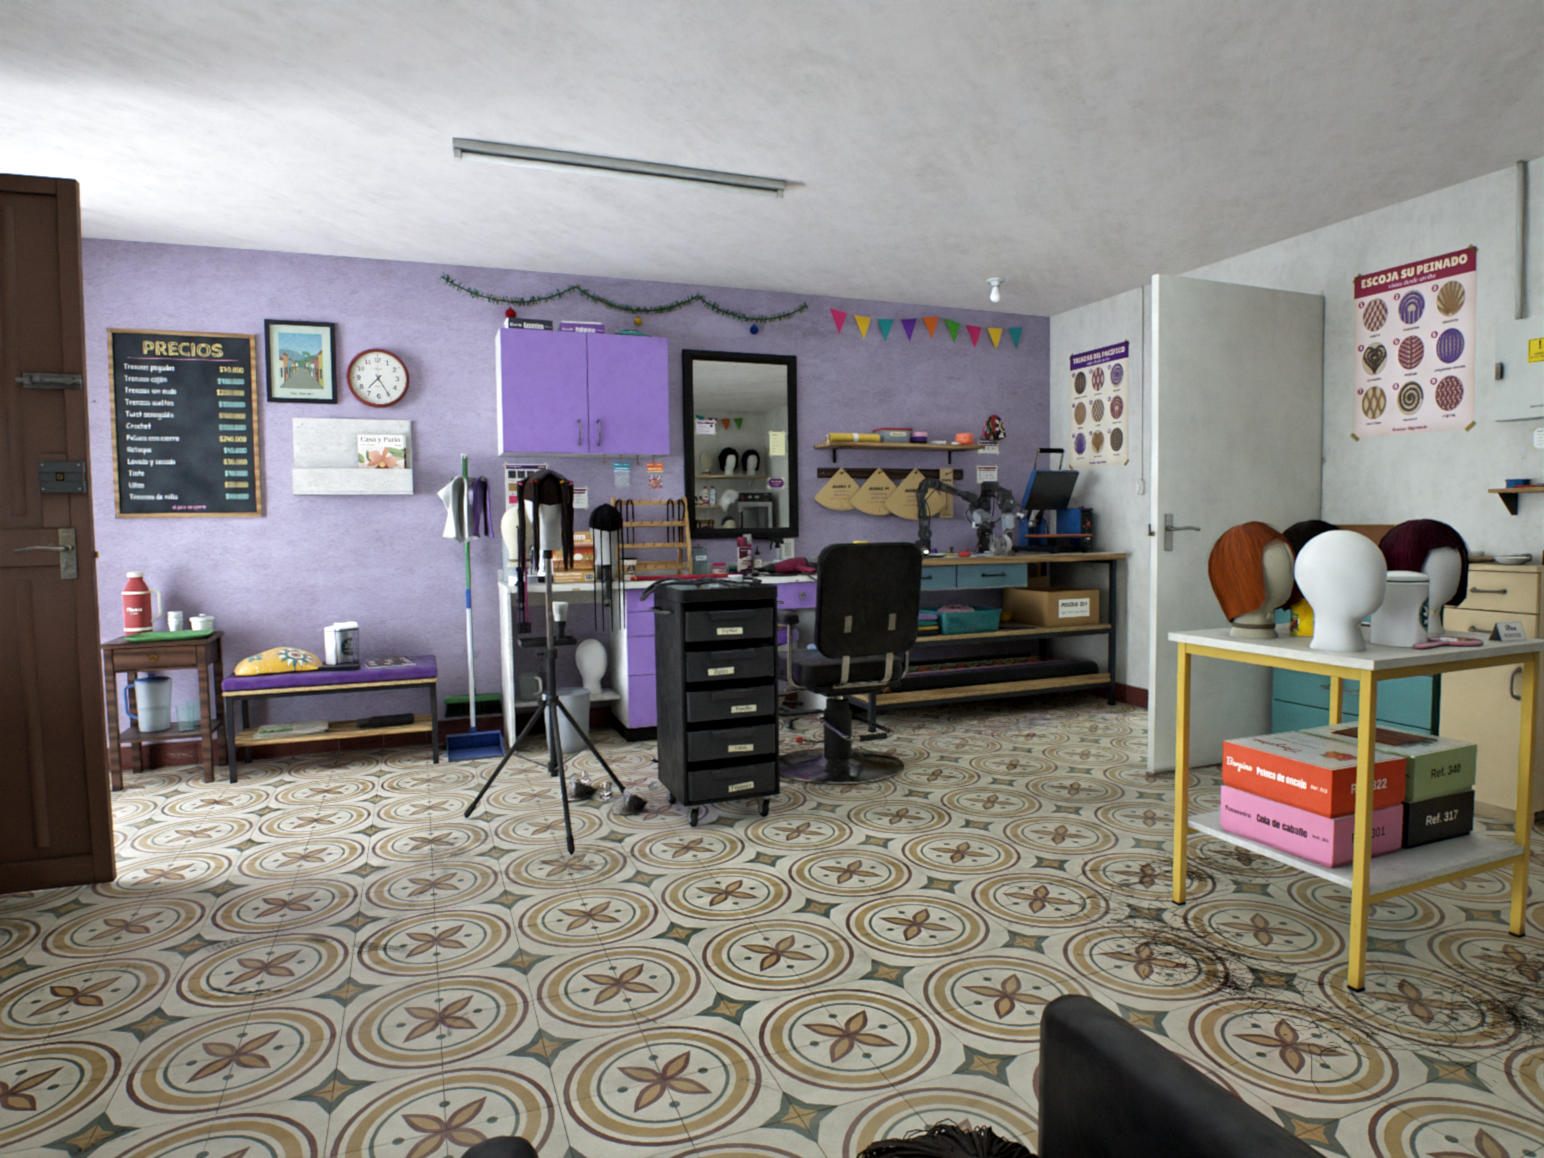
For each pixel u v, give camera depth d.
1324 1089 1.636
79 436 2.584
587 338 4.372
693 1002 2.001
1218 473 3.761
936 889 2.604
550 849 2.970
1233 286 3.743
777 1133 1.557
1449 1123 1.525
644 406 4.493
